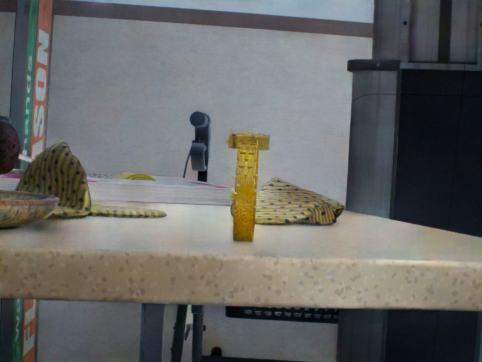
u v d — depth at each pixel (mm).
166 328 3337
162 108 3316
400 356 1742
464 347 1700
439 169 1718
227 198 1130
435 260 648
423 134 1729
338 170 3420
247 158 688
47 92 2919
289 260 628
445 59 1726
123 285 610
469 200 1699
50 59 2934
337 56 3409
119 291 610
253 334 3386
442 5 1728
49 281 603
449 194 1712
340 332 1805
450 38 1726
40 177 862
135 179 1306
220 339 3368
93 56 3274
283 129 3385
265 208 896
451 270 645
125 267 610
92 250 608
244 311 3016
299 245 704
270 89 3374
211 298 620
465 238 843
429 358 1723
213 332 3363
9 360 2573
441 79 1717
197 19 3327
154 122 3313
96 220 824
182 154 3331
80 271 606
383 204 1755
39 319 3266
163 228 784
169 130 3321
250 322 3383
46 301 3269
